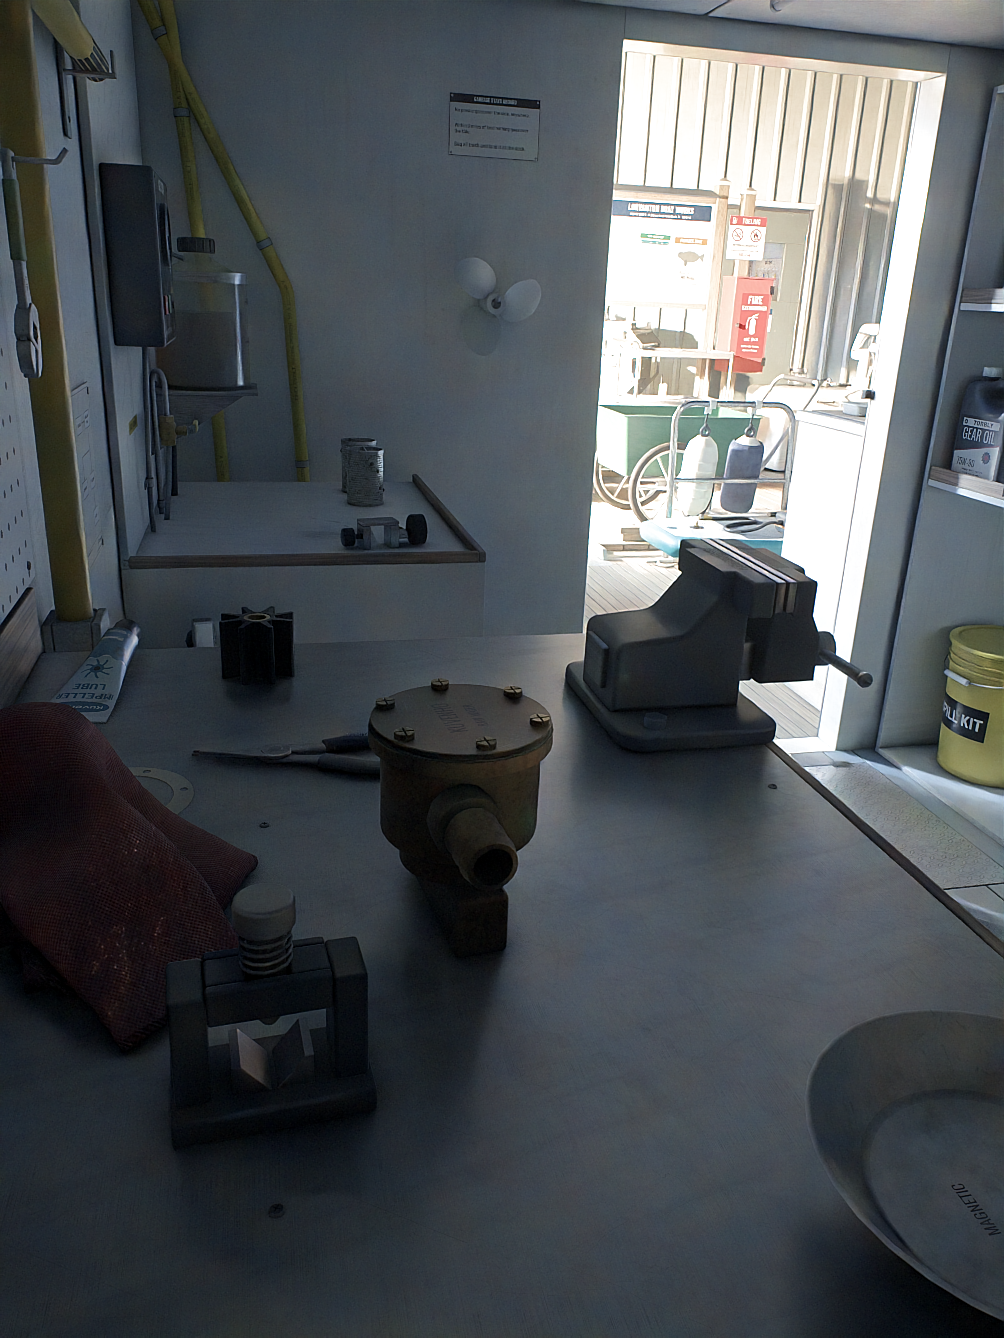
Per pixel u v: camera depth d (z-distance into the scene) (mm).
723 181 7537
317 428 2348
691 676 797
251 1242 359
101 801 501
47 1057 440
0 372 794
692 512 5161
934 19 2186
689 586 825
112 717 781
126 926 477
